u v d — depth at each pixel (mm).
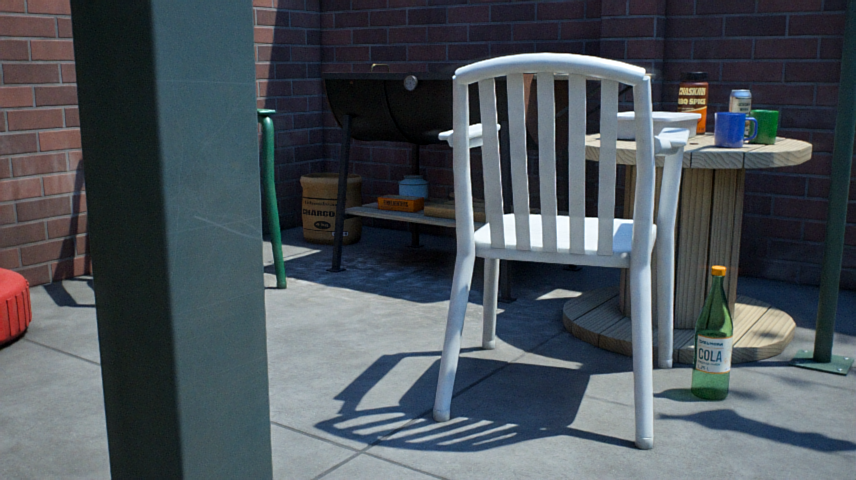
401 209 3351
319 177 4052
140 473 270
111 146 249
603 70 1645
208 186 253
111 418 274
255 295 274
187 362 254
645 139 1705
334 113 3343
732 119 2273
